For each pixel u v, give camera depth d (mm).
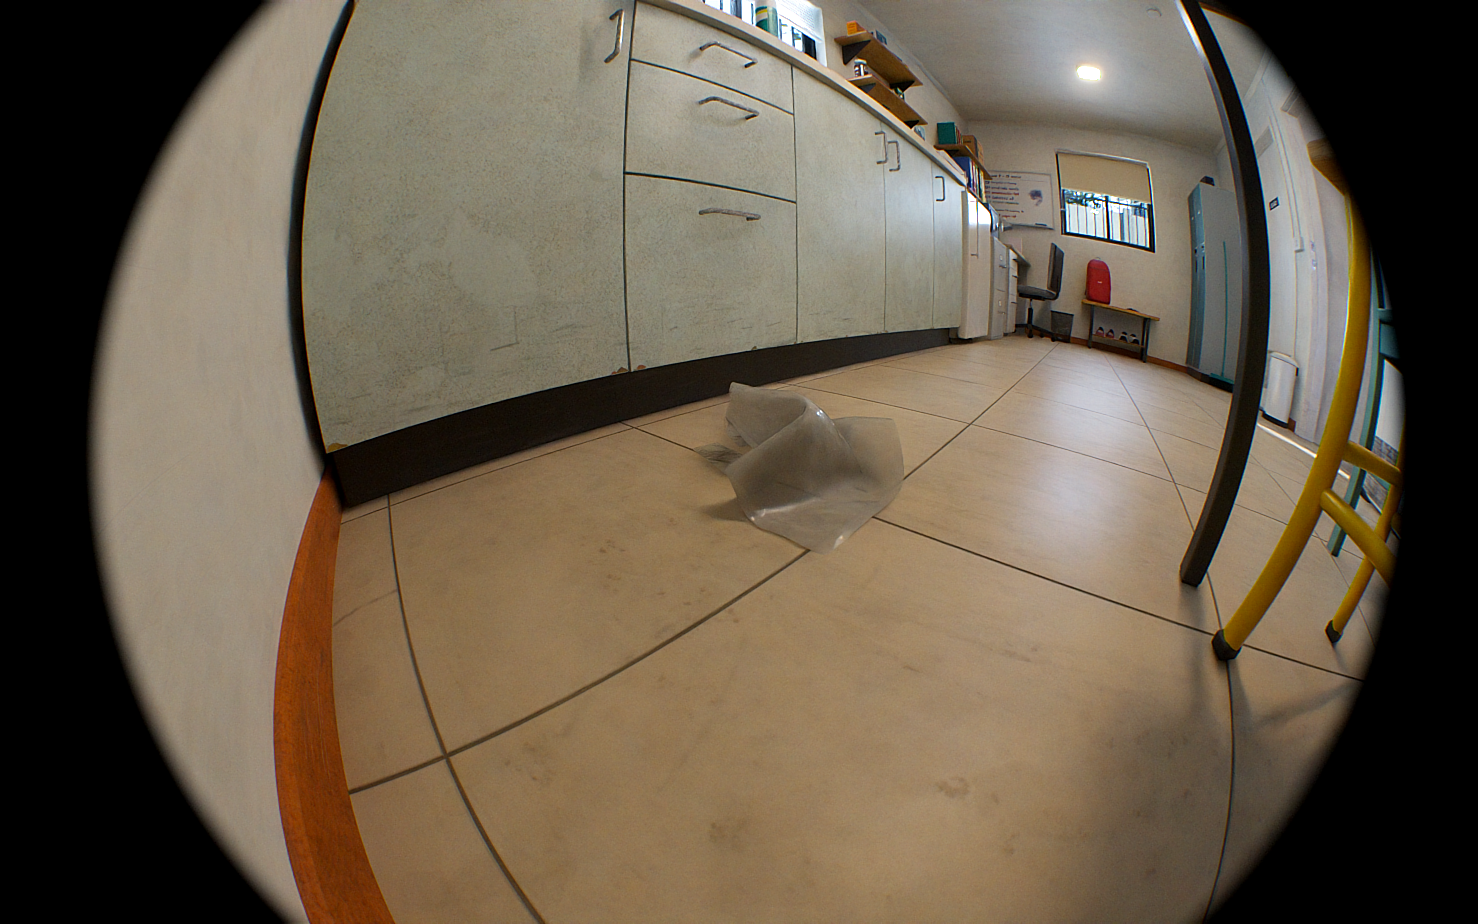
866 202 1104
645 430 743
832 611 321
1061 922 57
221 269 98
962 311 1965
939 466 581
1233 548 280
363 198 312
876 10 1625
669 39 527
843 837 147
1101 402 1003
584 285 607
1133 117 1701
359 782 119
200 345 84
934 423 770
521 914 86
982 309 2172
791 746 207
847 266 1103
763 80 712
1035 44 1438
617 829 150
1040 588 315
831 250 1034
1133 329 2823
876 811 160
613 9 426
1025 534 400
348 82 201
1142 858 64
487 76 358
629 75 516
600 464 603
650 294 700
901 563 375
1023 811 134
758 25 675
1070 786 137
